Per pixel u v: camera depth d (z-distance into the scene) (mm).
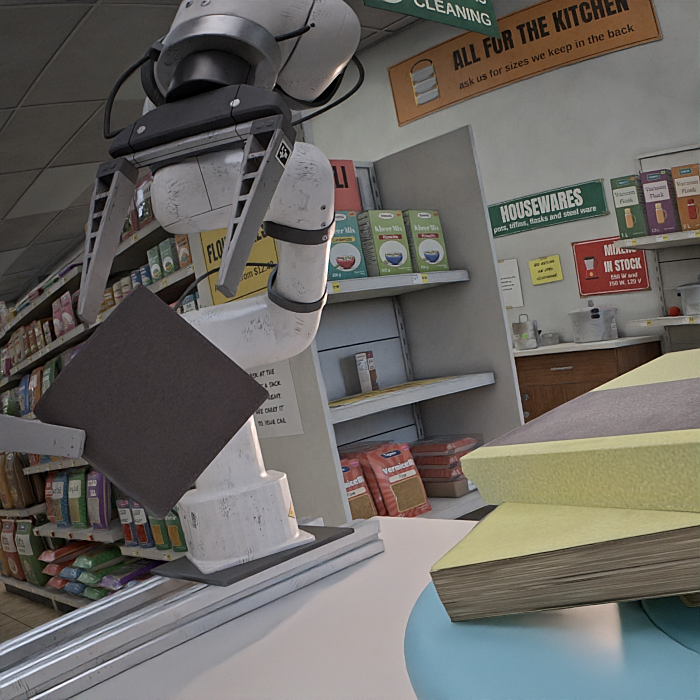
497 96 3382
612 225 3359
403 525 1023
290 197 604
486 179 3691
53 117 3482
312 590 821
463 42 3313
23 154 3899
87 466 3292
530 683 177
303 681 601
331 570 861
